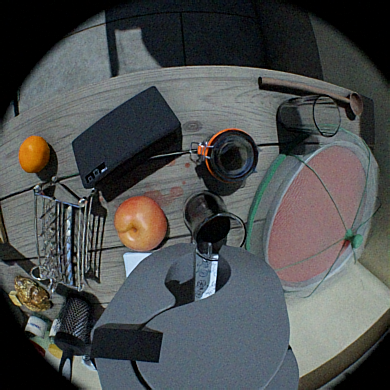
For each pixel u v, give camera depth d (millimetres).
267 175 337
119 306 59
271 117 309
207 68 256
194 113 281
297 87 279
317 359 313
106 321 50
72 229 298
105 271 343
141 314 57
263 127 313
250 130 310
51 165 249
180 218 340
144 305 62
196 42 793
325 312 444
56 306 348
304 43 571
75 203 223
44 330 309
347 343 320
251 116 301
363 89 411
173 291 99
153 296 68
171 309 62
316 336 380
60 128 233
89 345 308
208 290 395
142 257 340
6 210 241
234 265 97
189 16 708
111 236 321
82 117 238
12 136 202
